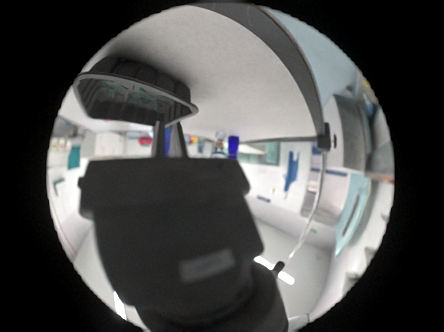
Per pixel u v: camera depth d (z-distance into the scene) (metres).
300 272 0.803
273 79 0.095
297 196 1.899
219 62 0.079
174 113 0.184
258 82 0.112
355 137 0.321
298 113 0.167
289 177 2.072
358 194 0.440
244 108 0.211
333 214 1.805
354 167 0.376
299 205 1.833
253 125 0.317
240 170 0.064
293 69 0.060
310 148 1.606
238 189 0.054
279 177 2.335
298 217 1.810
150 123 0.202
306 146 1.686
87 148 0.814
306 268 0.827
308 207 2.688
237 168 0.063
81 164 0.755
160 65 0.068
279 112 0.192
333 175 1.955
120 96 0.099
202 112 0.250
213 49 0.056
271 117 0.230
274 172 2.462
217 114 0.261
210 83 0.128
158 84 0.082
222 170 0.055
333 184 1.947
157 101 0.162
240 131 0.408
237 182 0.056
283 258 1.260
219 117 0.282
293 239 1.744
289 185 2.075
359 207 0.348
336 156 0.576
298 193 1.883
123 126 0.269
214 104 0.204
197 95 0.166
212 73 0.103
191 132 0.470
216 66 0.087
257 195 2.939
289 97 0.125
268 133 0.374
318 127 0.188
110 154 1.726
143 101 0.144
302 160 1.801
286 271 0.940
